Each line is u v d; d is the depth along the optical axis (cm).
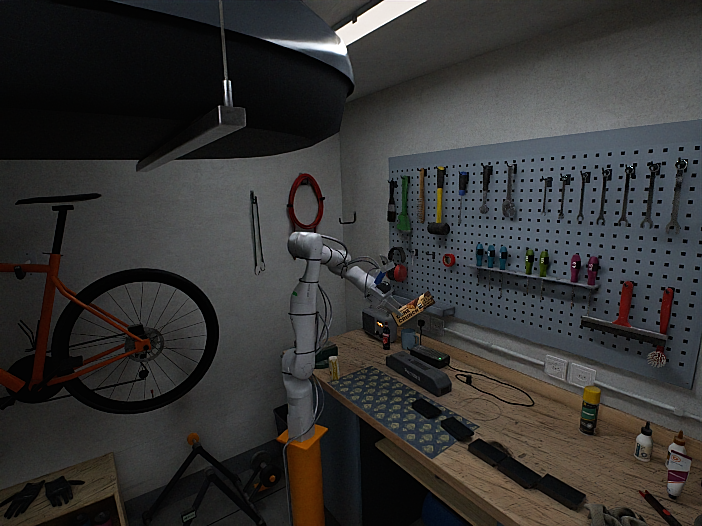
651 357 112.8
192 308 201.4
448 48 144.3
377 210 220.3
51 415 169.0
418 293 199.8
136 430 192.7
